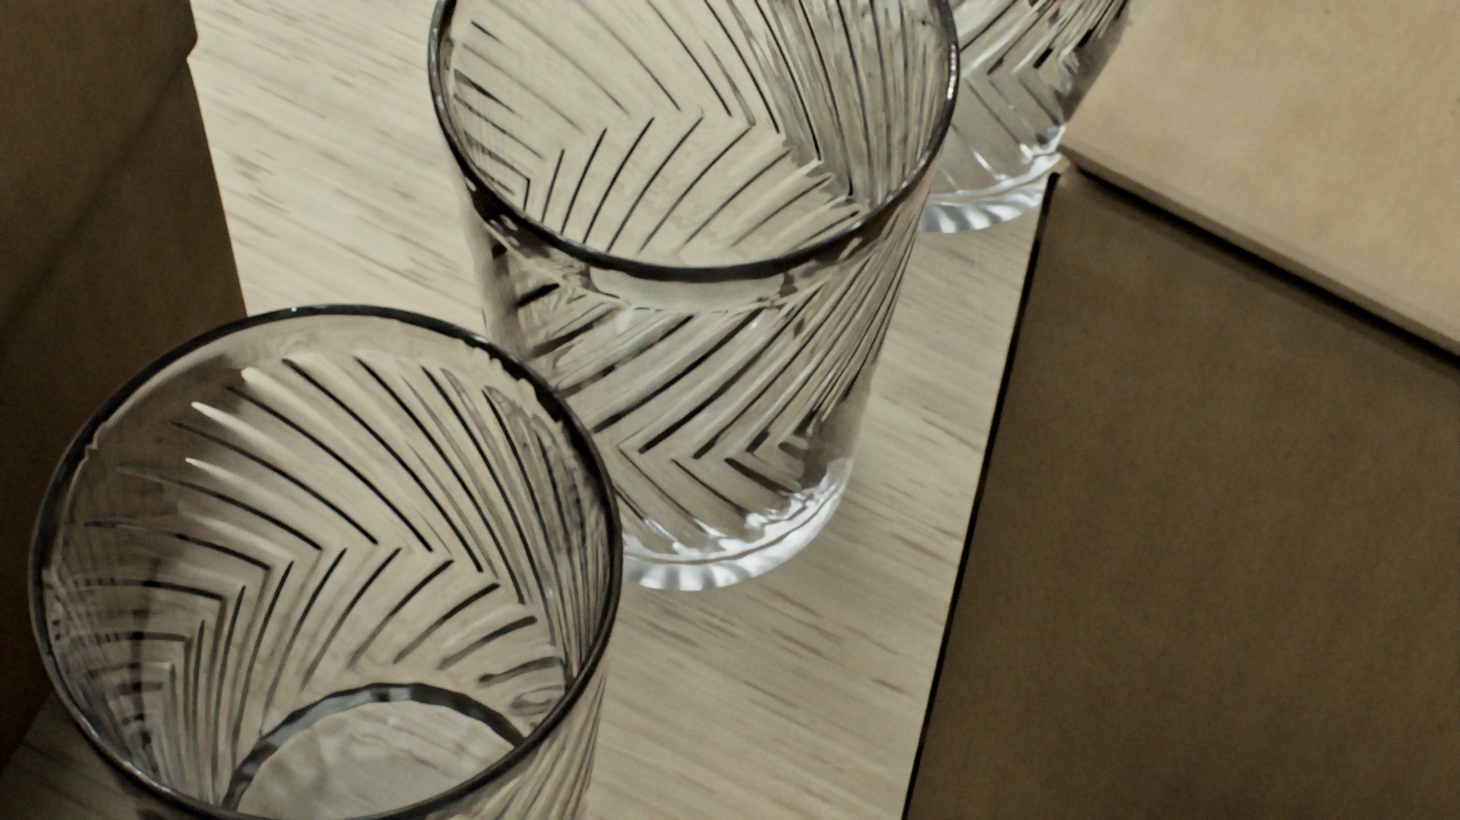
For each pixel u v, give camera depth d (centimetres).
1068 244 29.6
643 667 48.3
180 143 43.9
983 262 52.4
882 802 47.2
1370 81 28.8
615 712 47.8
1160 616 34.9
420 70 54.1
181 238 45.4
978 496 35.1
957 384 51.1
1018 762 40.7
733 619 48.7
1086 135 28.4
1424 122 28.6
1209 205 28.1
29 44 37.9
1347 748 35.1
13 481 42.9
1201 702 36.2
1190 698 36.3
